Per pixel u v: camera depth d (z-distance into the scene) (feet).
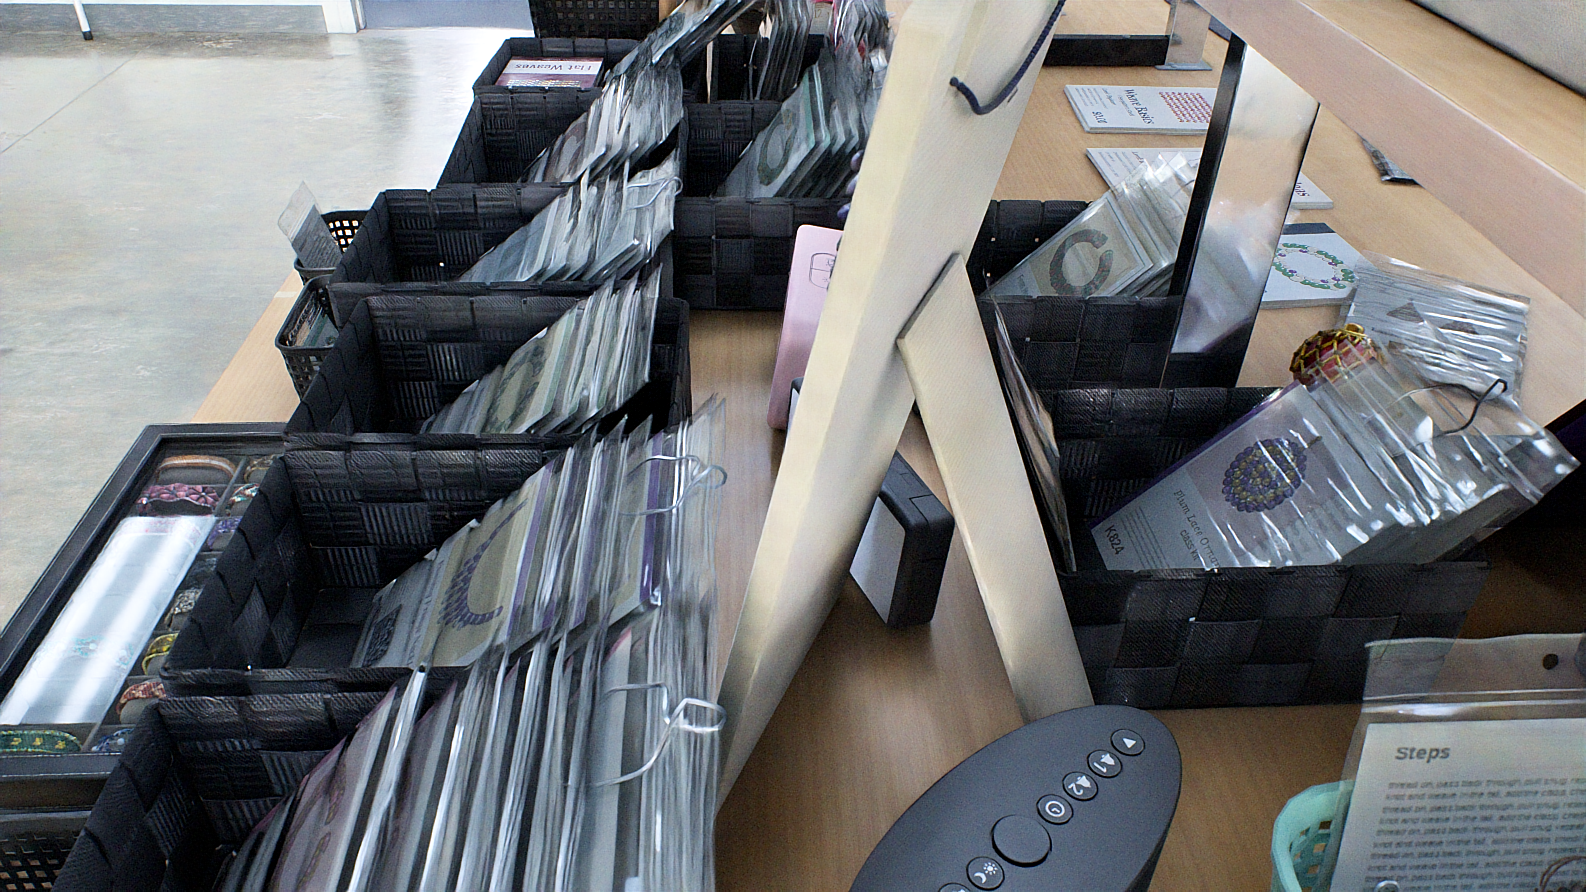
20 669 3.211
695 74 3.496
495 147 3.386
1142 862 1.227
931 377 1.311
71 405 7.575
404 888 1.148
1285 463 1.923
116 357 8.070
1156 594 1.691
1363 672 1.817
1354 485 1.798
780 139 2.977
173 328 8.409
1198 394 2.071
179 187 10.473
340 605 2.007
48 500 6.763
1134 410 2.081
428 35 14.394
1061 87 4.374
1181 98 4.223
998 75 1.151
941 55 0.846
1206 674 1.801
